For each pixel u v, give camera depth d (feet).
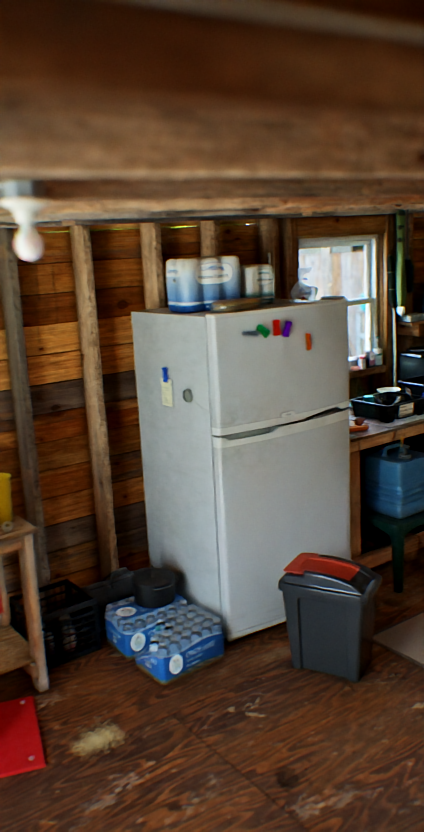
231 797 9.375
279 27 2.322
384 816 8.934
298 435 12.717
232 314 11.652
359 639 11.406
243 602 12.697
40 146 4.000
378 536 16.878
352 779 9.569
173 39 2.125
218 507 12.284
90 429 14.011
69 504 14.138
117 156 4.257
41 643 11.693
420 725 10.541
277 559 12.893
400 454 14.554
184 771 9.883
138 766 10.026
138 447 14.805
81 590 13.166
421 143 5.618
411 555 15.783
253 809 9.158
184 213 11.560
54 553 14.116
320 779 9.600
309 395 12.731
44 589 13.382
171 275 12.695
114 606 13.403
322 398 12.941
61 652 12.573
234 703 11.275
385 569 15.481
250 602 12.762
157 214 11.299
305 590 11.558
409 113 2.698
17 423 13.204
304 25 2.374
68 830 8.987
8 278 12.403
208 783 9.640
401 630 13.045
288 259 15.583
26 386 12.785
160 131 4.385
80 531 14.354
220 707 11.197
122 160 4.278
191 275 12.361
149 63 2.095
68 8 1.944
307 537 13.208
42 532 13.365
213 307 12.656
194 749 10.301
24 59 1.901
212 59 2.206
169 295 12.822
